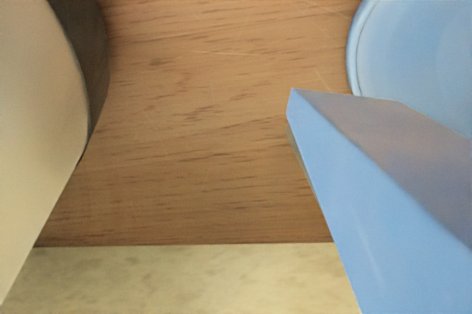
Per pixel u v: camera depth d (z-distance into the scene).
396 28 0.366
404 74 0.385
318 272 0.534
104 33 0.421
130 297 0.590
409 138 0.099
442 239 0.071
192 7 0.418
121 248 0.617
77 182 0.548
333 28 0.400
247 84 0.442
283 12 0.403
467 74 0.382
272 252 0.557
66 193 0.560
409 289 0.076
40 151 0.395
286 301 0.533
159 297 0.579
